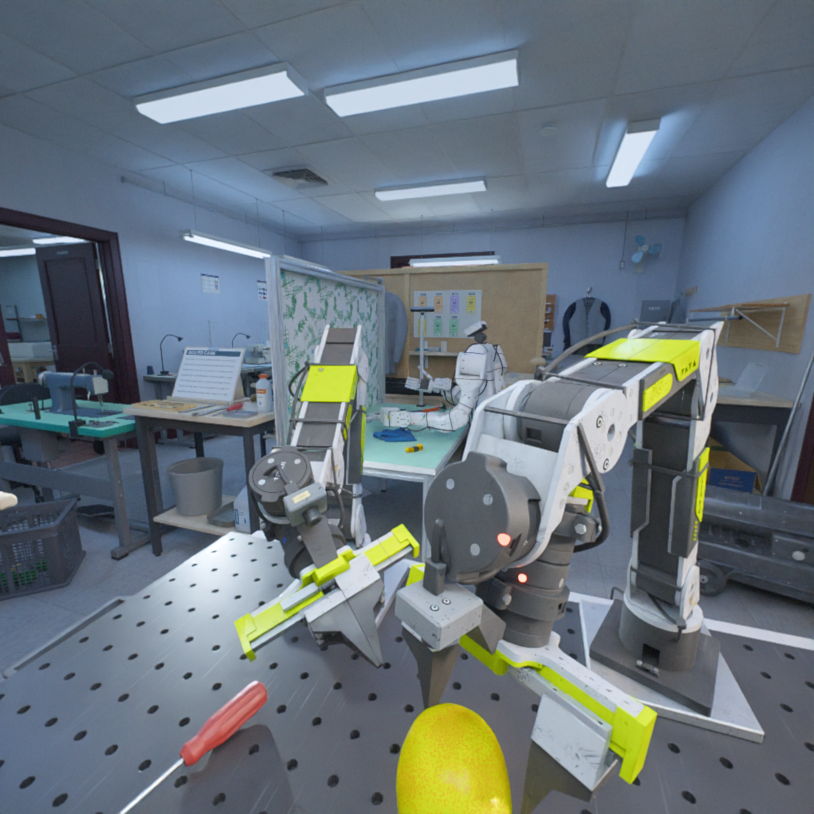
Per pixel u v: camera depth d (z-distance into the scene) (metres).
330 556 0.390
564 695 0.238
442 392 2.530
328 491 0.494
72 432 2.083
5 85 2.520
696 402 0.408
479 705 0.513
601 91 2.532
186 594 0.720
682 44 2.107
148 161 3.677
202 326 4.881
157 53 2.206
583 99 2.622
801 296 2.481
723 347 3.568
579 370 0.339
